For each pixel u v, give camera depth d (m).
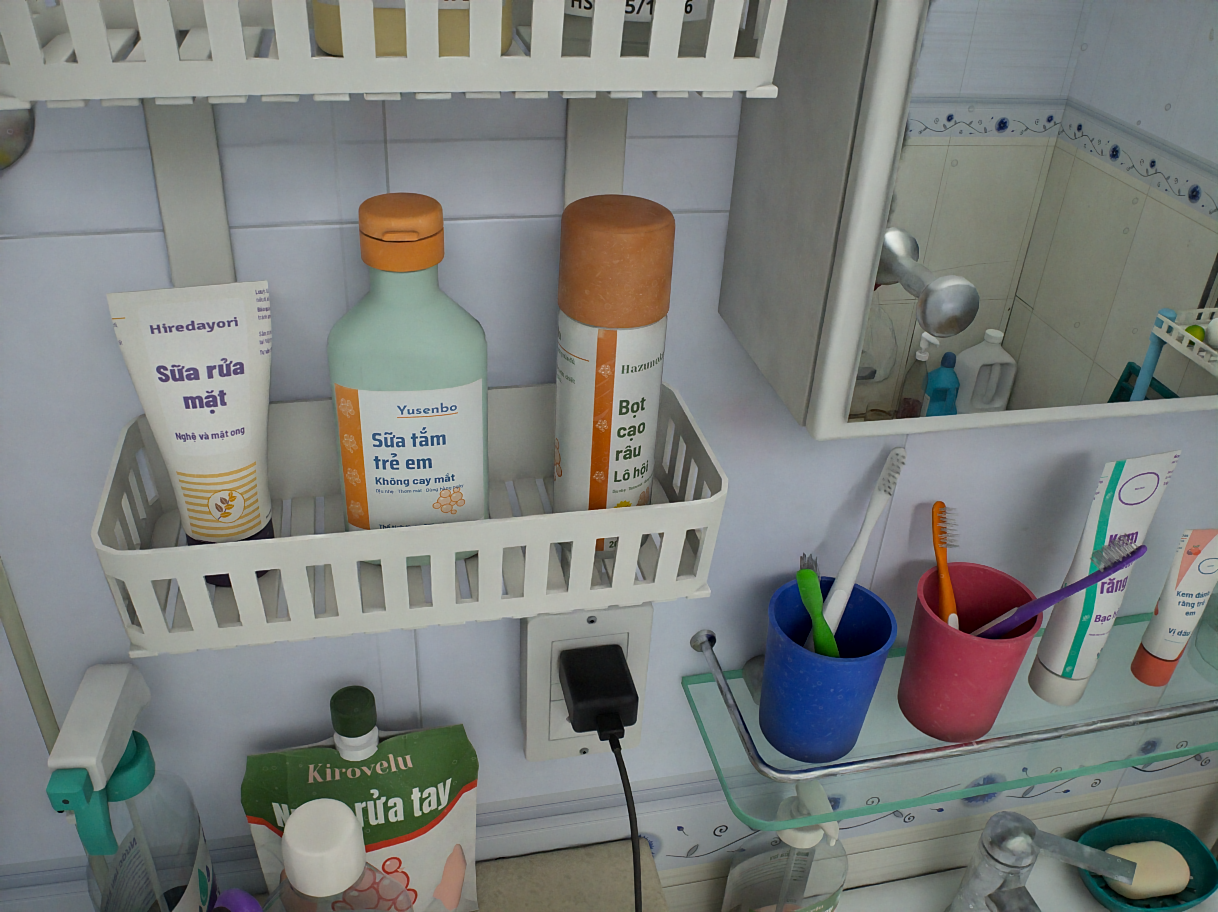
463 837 0.683
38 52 0.316
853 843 0.868
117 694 0.519
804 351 0.454
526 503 0.558
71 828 0.664
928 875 0.914
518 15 0.447
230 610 0.475
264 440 0.467
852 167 0.395
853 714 0.622
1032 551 0.723
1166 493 0.723
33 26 0.311
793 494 0.645
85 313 0.487
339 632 0.466
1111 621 0.662
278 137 0.465
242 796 0.613
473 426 0.474
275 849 0.640
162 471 0.524
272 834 0.632
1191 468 0.715
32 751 0.622
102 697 0.515
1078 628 0.662
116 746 0.508
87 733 0.494
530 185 0.503
